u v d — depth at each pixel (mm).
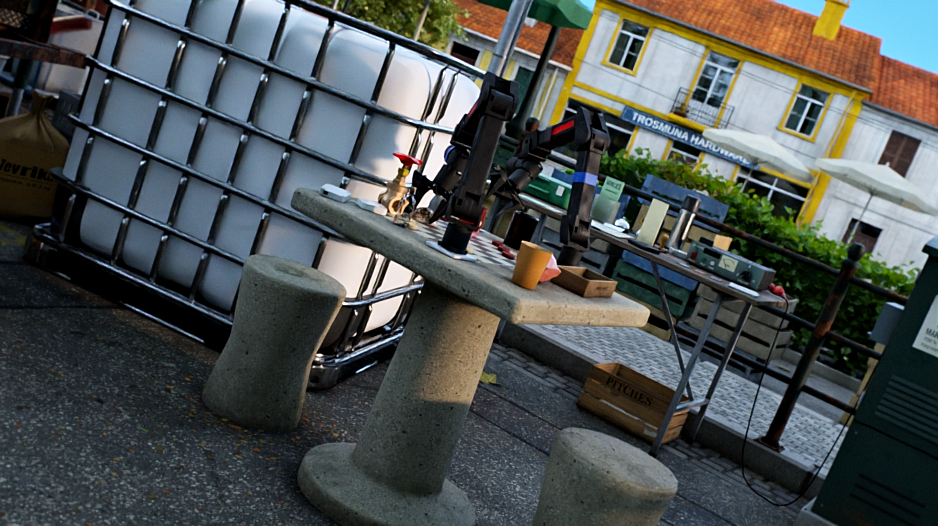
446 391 2631
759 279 4237
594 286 2576
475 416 3839
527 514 3099
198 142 3424
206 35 3401
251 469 2688
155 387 2975
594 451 2405
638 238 4455
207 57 3407
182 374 3151
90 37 6362
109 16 3610
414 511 2632
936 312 3637
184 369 3197
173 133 3461
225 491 2515
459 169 2713
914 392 3664
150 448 2588
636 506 2313
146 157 3477
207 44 3369
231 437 2836
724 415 4896
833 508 3795
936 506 3628
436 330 2609
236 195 3390
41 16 3648
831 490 3800
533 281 2350
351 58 3292
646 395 4371
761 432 4839
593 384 4489
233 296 3463
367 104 3245
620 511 2312
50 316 3207
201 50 3410
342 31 3353
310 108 3331
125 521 2210
